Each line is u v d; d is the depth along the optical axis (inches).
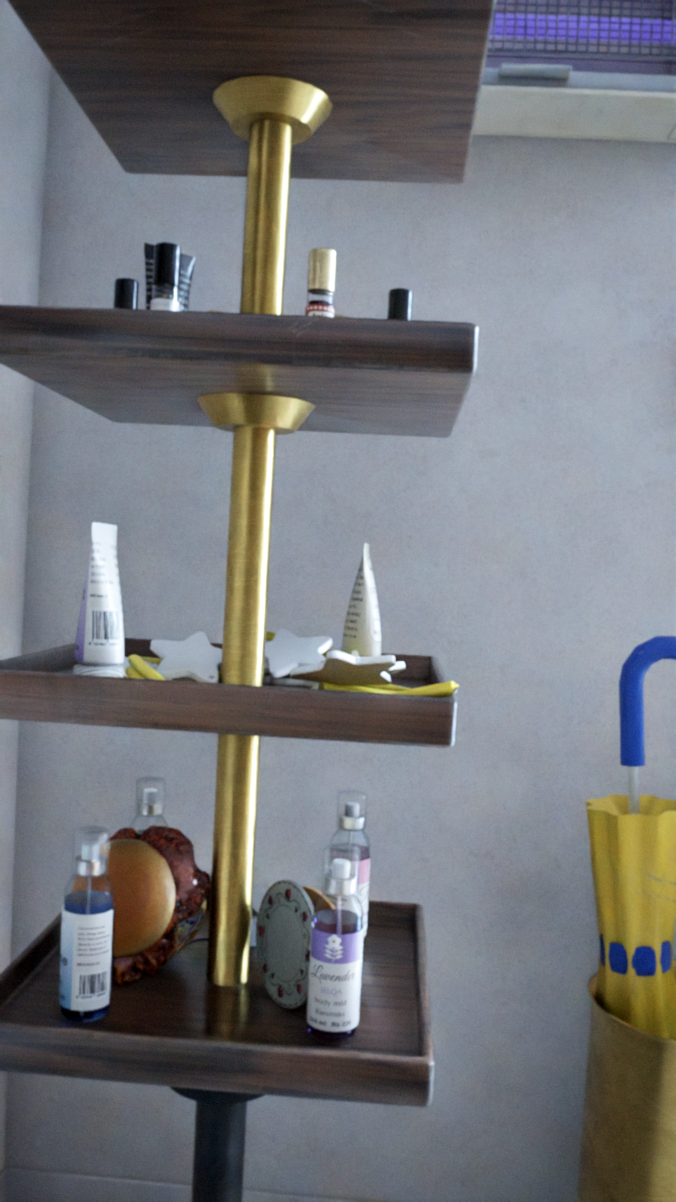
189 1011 31.68
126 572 52.53
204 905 35.11
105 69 31.56
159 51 30.26
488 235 50.96
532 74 45.60
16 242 48.97
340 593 51.97
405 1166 52.80
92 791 53.02
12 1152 53.94
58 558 52.70
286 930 32.55
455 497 51.49
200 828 52.78
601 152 50.52
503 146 50.77
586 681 51.44
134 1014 31.24
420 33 28.46
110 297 52.10
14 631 51.82
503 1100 52.40
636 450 50.92
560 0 49.91
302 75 31.35
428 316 51.26
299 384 29.83
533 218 50.81
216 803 33.90
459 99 32.40
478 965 52.23
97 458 52.42
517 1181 52.50
